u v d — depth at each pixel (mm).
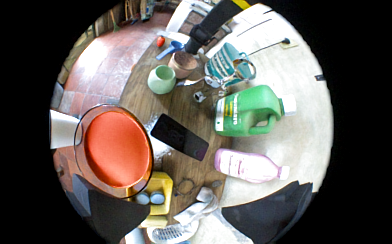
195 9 214
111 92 622
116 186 51
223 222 246
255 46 249
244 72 198
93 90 472
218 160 276
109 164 52
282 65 148
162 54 181
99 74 488
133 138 70
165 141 169
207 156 280
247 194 232
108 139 55
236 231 153
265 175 132
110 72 581
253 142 285
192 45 215
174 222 187
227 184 338
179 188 219
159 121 166
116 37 470
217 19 83
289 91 149
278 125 198
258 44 226
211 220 313
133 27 585
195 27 130
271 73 210
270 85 225
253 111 176
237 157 218
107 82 578
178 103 238
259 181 143
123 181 57
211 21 96
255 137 281
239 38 341
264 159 151
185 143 192
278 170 111
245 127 195
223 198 324
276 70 184
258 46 231
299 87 102
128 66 707
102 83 538
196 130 263
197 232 339
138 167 69
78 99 330
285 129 171
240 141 342
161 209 151
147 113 193
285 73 147
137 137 72
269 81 227
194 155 202
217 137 310
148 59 191
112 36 408
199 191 255
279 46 115
